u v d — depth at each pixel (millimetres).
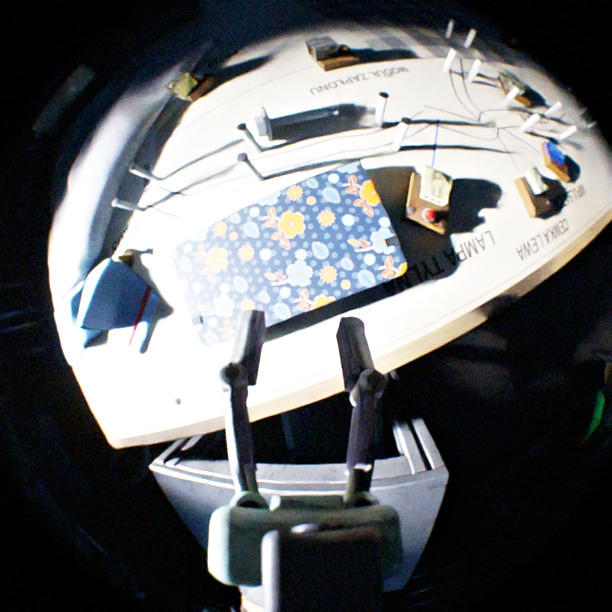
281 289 163
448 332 166
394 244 148
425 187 138
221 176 179
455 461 959
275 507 53
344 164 149
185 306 194
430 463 223
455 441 951
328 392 184
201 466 271
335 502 55
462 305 162
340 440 766
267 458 1098
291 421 783
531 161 133
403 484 202
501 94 124
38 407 731
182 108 177
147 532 935
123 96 148
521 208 143
